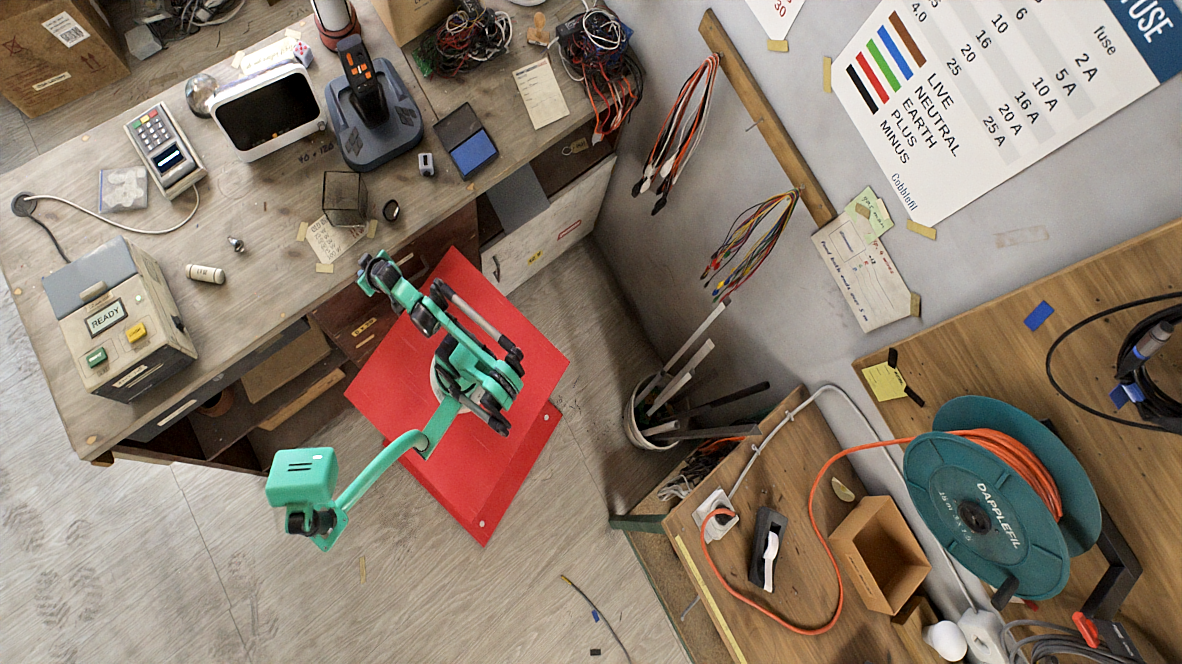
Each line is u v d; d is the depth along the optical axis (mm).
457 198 1348
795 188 1168
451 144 1373
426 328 1041
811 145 1129
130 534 1892
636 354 2338
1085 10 668
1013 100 776
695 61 1330
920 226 989
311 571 1959
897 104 928
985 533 948
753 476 1422
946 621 1300
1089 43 678
